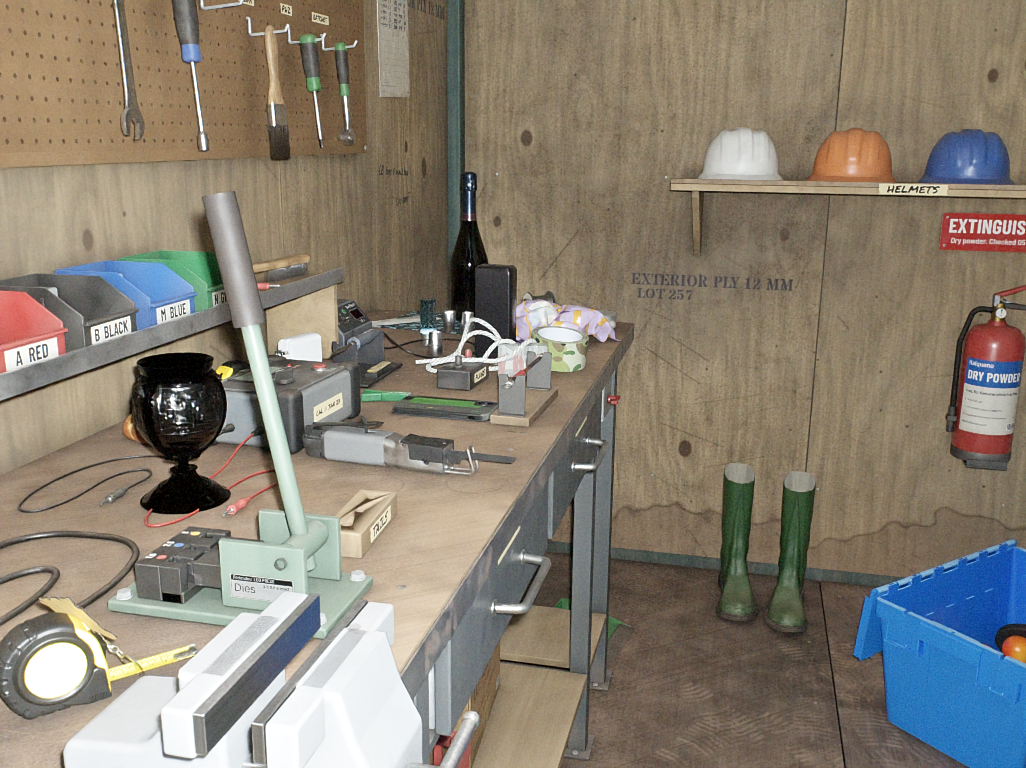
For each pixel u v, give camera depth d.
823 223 2.771
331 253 2.160
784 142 2.745
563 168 2.904
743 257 2.844
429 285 2.839
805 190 2.448
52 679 0.714
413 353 1.900
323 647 0.574
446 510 1.125
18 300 1.105
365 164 2.314
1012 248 2.671
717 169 2.578
